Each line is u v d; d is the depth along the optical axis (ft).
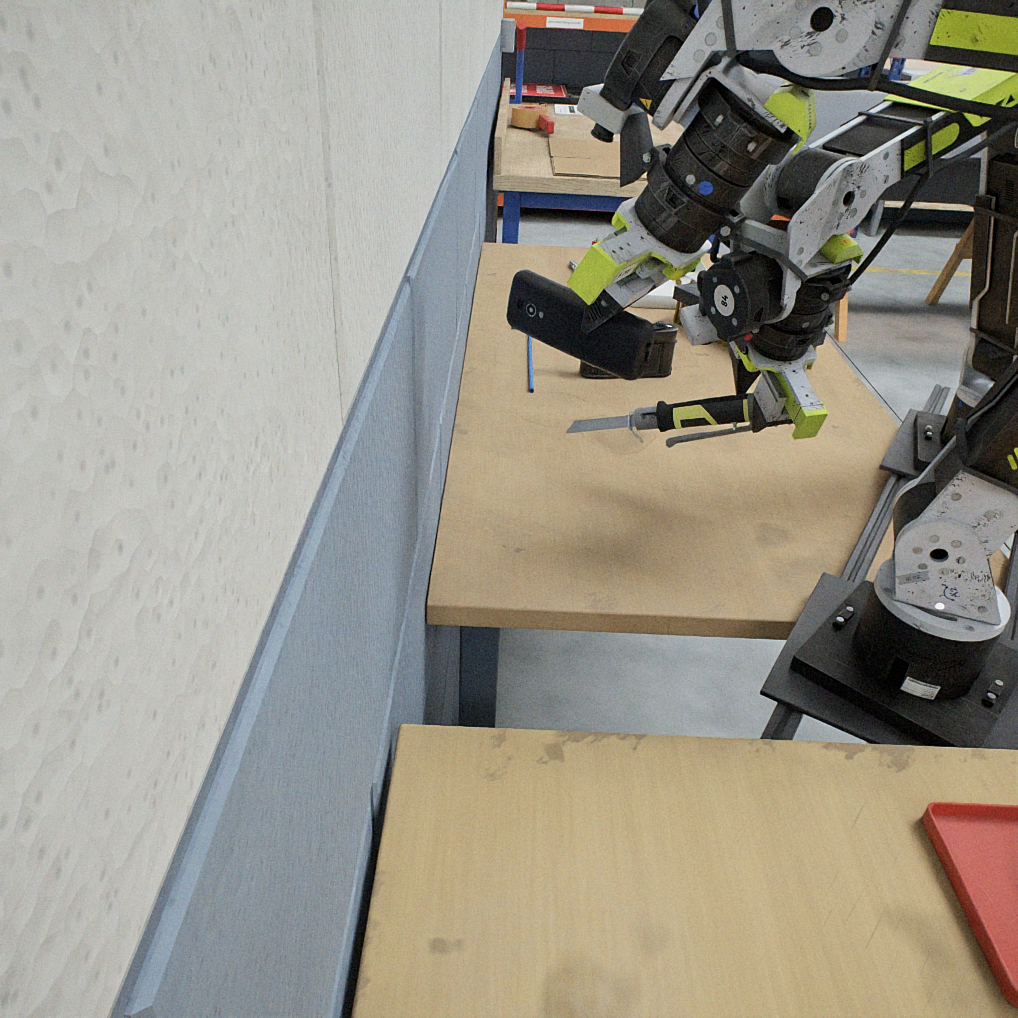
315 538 0.948
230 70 0.586
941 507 1.826
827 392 3.863
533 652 6.046
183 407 0.530
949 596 1.910
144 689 0.490
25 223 0.348
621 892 1.425
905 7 1.395
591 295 1.700
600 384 3.822
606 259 1.643
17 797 0.362
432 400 2.371
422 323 1.986
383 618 1.534
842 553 2.765
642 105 1.672
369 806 1.501
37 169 0.355
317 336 0.897
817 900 1.430
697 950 1.346
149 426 0.480
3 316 0.336
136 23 0.439
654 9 1.561
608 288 1.845
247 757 0.709
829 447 3.400
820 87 1.525
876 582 2.061
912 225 17.712
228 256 0.601
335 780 1.125
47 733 0.384
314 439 0.906
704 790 1.613
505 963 1.314
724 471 3.193
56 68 0.366
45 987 0.394
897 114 2.157
